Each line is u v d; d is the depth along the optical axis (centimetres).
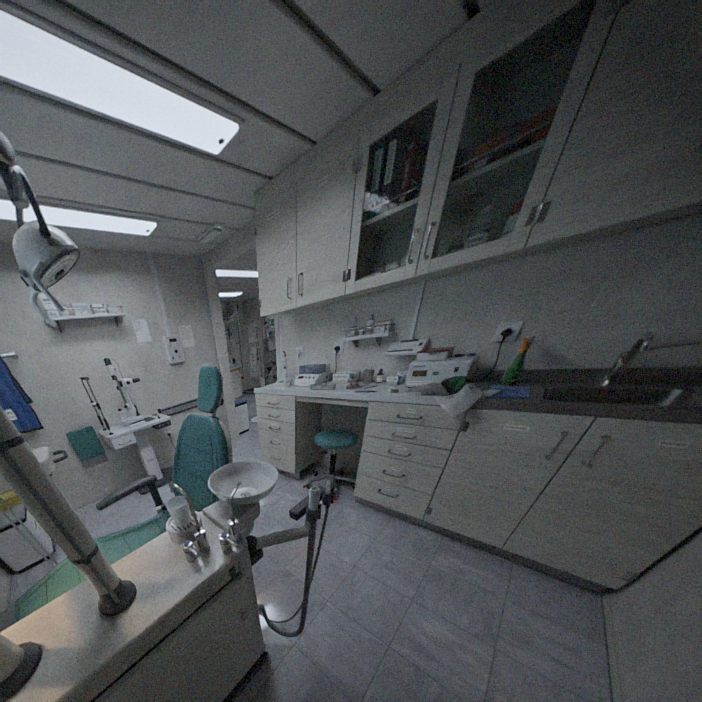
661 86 62.7
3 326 169.9
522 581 117.6
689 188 65.3
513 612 106.7
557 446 91.7
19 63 68.0
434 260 105.9
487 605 110.7
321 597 125.7
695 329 85.7
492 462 111.0
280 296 167.4
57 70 71.0
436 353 126.6
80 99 79.7
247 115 98.2
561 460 95.0
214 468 103.6
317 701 91.0
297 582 135.3
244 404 347.0
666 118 63.8
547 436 95.0
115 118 90.3
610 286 93.7
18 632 52.7
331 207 124.7
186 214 162.2
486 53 77.6
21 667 43.9
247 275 333.3
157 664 54.1
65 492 231.6
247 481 84.2
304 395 172.5
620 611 95.2
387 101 97.5
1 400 175.0
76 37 66.0
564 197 78.5
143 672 51.7
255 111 98.7
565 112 72.7
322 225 131.0
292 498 204.3
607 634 94.5
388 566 135.5
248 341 596.3
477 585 119.2
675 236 81.6
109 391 227.7
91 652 46.7
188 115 91.5
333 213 125.1
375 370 169.1
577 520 99.0
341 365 185.4
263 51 77.2
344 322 170.4
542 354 112.8
